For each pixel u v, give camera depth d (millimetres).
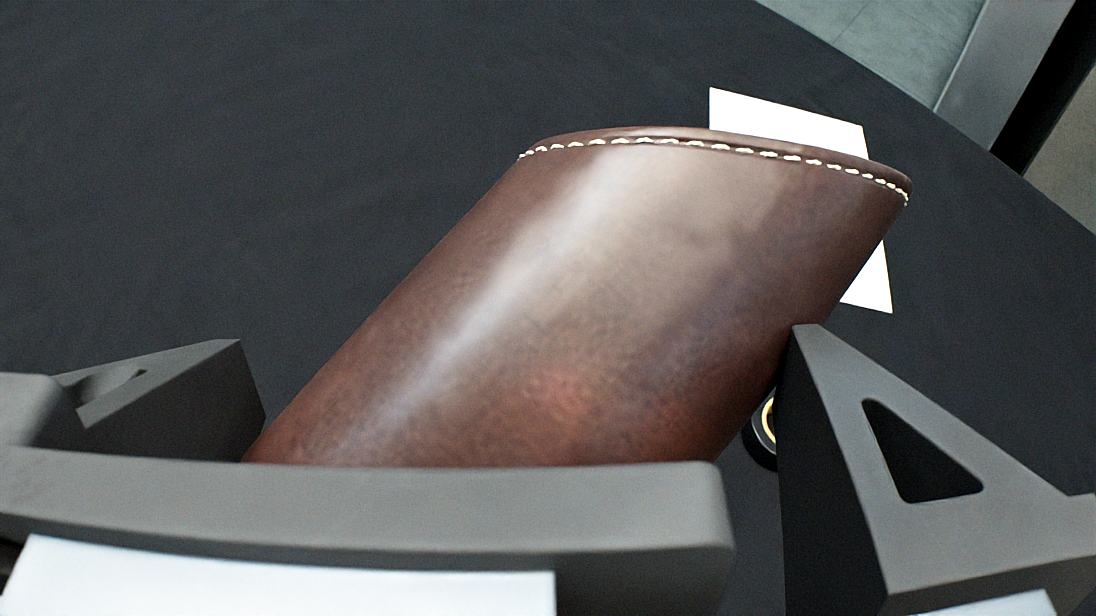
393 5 710
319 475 53
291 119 606
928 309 507
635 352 94
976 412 451
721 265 95
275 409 449
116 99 621
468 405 94
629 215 97
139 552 51
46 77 642
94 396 89
